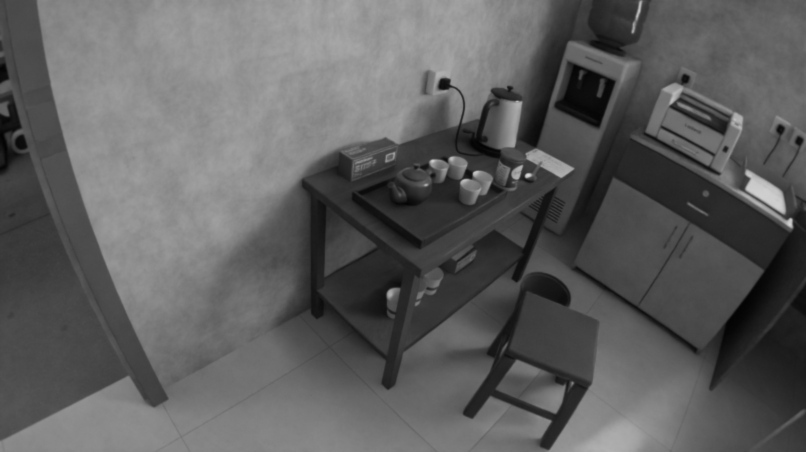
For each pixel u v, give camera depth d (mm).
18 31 489
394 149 1295
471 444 1226
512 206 1230
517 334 1150
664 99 1398
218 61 850
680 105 1406
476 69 1566
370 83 1218
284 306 1485
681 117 1372
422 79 1374
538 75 1972
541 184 1363
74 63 627
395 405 1318
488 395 1219
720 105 1448
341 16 1013
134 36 688
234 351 1403
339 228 1481
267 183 1142
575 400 1082
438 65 1393
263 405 1257
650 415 1328
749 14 1312
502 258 1727
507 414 1322
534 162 1488
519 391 1399
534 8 1629
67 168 678
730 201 1279
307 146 1177
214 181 1011
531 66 1872
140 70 734
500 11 1474
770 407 1326
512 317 1344
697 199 1382
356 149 1237
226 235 1129
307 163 1212
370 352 1478
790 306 1558
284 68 984
